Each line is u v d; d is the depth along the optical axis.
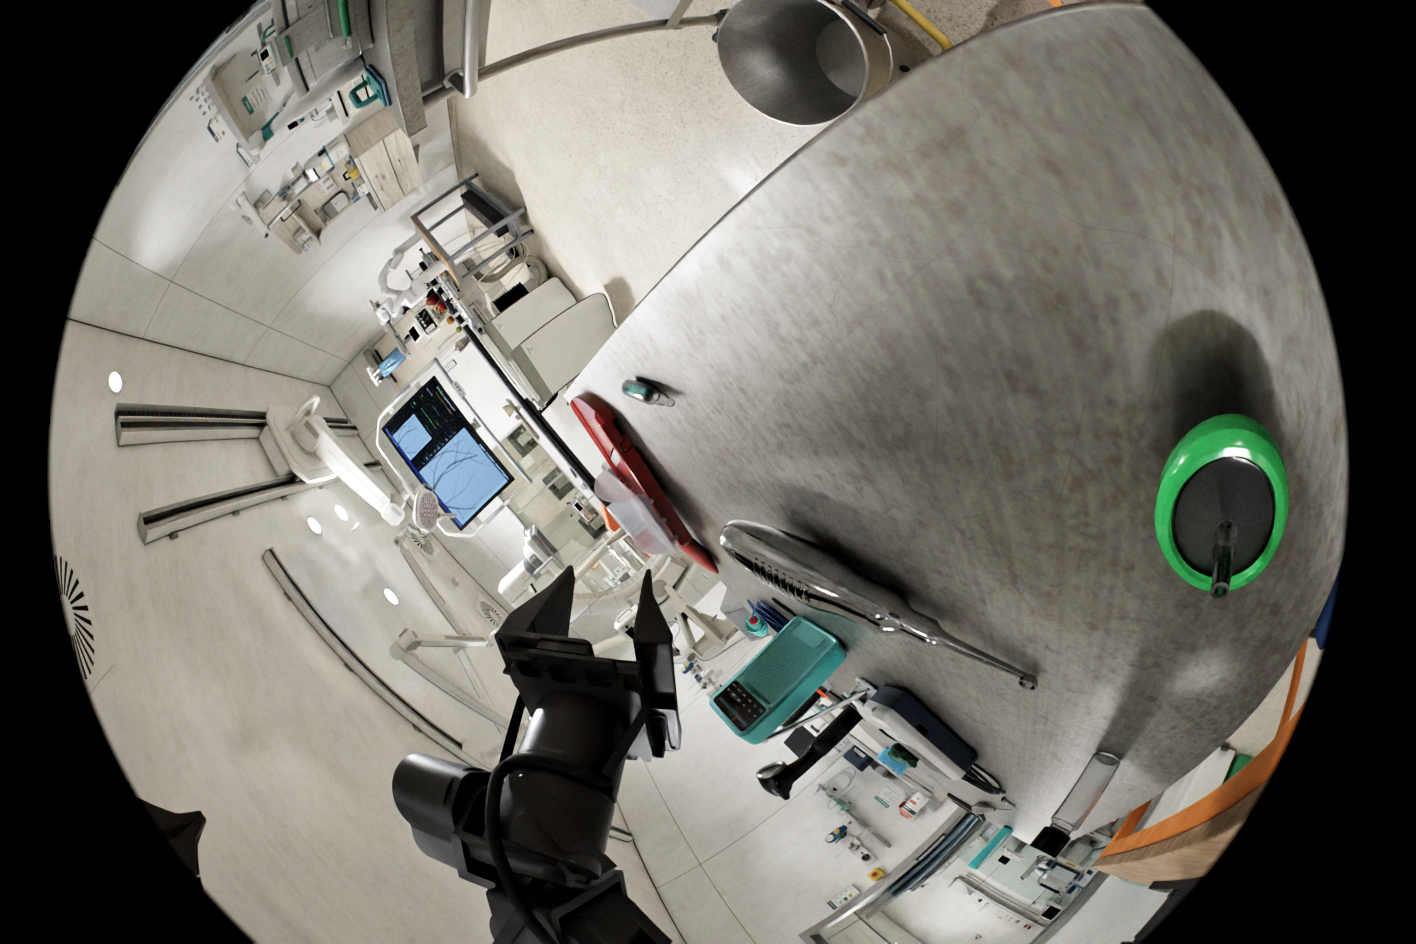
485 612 4.759
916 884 1.949
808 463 0.151
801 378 0.117
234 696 0.618
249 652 0.917
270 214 1.115
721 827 2.432
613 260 2.209
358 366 4.372
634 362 0.220
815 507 0.174
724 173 1.129
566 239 2.448
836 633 0.308
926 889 2.710
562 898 0.096
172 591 0.473
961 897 2.172
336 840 0.571
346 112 0.820
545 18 0.758
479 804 0.134
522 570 3.473
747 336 0.122
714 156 1.088
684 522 0.493
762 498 0.219
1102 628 0.064
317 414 2.550
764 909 1.531
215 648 0.656
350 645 1.913
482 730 2.607
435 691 2.490
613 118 1.195
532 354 2.551
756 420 0.160
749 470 0.204
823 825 2.020
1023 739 0.144
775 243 0.084
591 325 2.738
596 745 0.173
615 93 1.056
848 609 0.165
